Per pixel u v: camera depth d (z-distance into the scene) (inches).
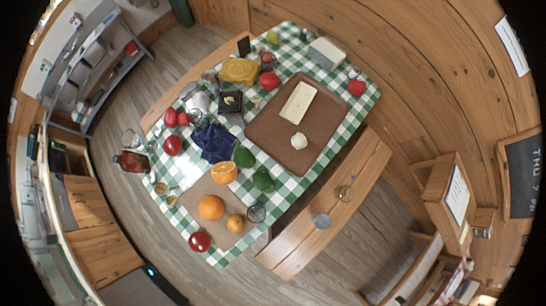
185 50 62.63
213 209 21.51
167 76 59.84
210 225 23.31
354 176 37.09
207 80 21.59
